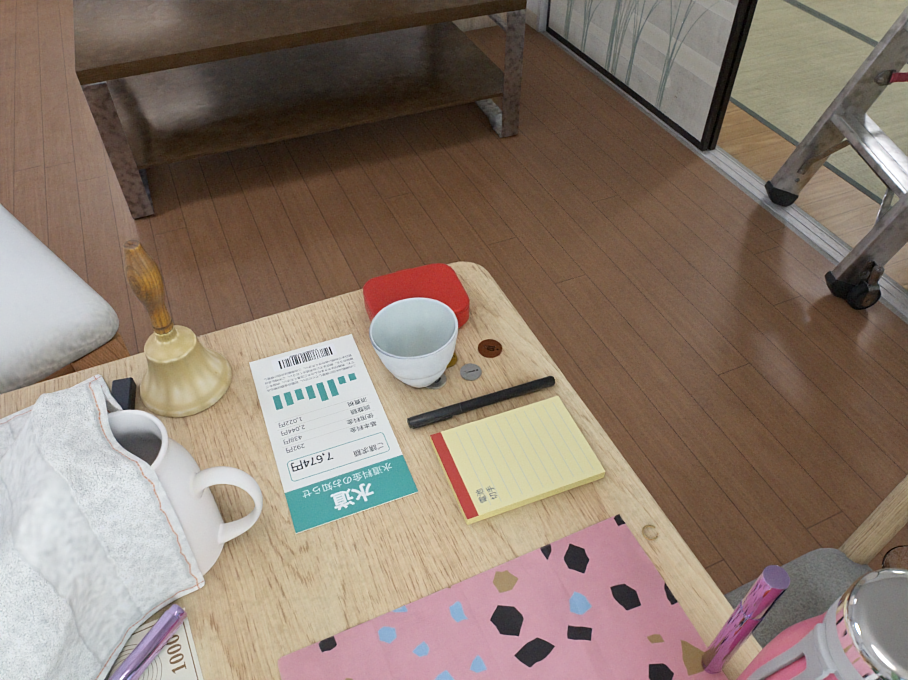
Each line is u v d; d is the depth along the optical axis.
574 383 1.557
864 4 3.082
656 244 1.894
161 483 0.446
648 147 2.235
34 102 2.472
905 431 1.460
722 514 1.330
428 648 0.477
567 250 1.877
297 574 0.515
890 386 1.546
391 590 0.507
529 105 2.425
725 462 1.411
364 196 2.052
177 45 1.748
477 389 0.637
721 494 1.360
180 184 2.102
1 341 0.779
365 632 0.485
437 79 2.212
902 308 1.720
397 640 0.481
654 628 0.485
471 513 0.540
